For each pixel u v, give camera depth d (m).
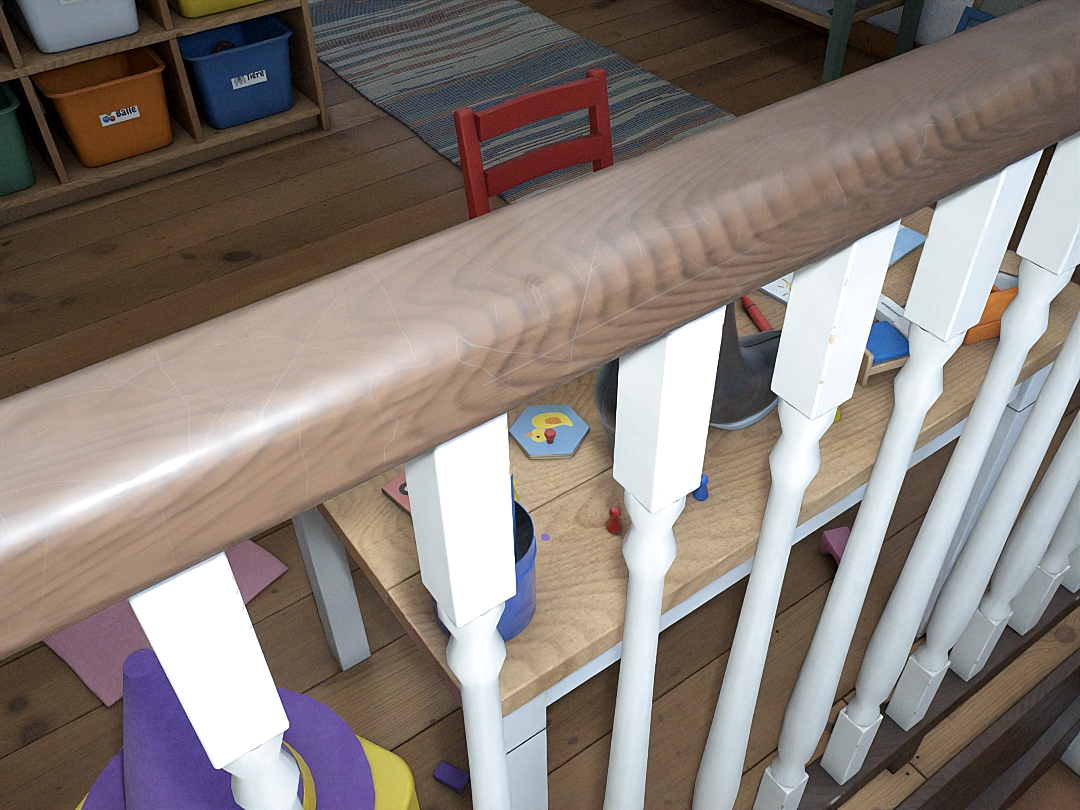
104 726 1.275
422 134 2.439
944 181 0.423
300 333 0.301
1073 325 0.748
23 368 1.810
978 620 1.113
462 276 0.322
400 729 1.266
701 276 0.356
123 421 0.273
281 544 1.494
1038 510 0.978
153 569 0.278
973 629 1.126
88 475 0.260
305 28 2.303
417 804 0.933
